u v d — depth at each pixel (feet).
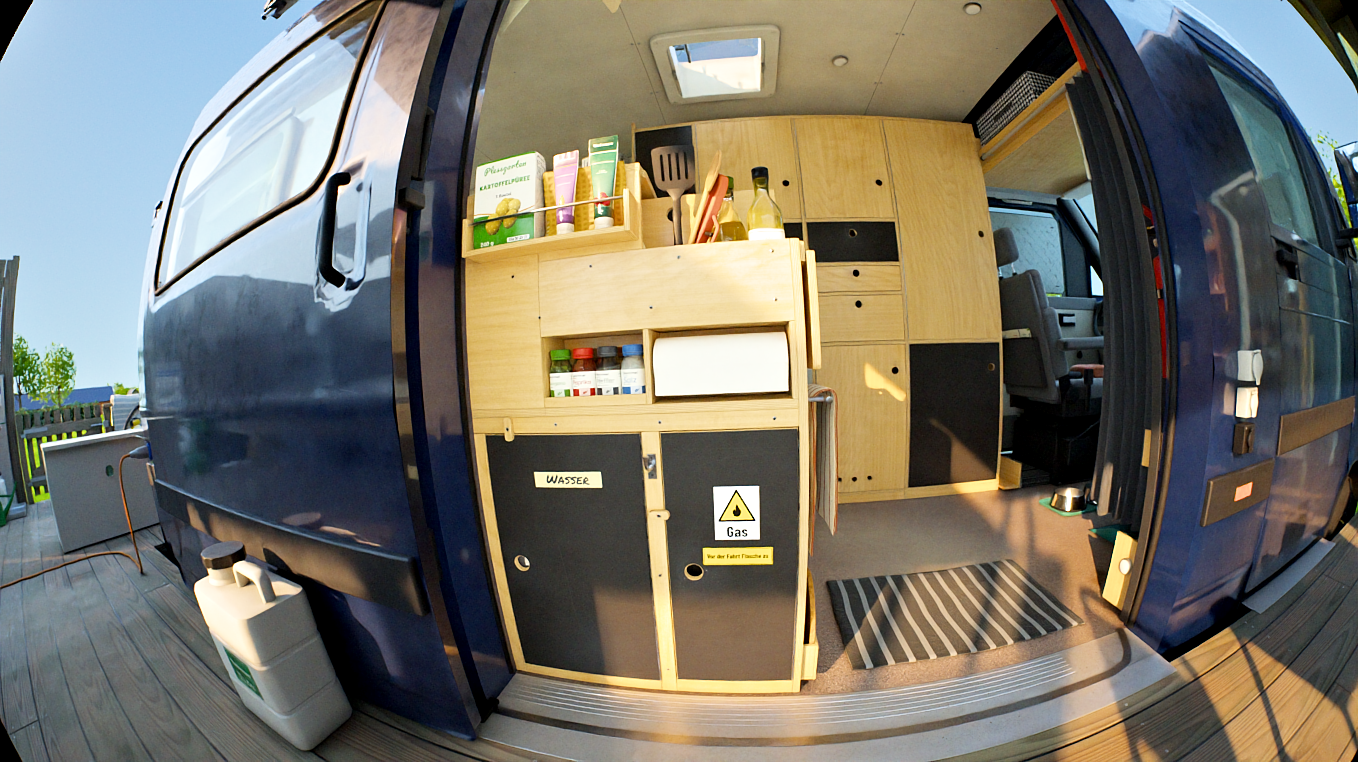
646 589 2.436
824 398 2.274
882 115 5.910
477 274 2.435
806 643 2.522
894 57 4.385
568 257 2.349
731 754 1.883
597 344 2.716
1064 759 1.199
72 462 2.000
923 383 5.689
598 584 2.477
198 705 1.224
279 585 1.709
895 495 5.862
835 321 5.807
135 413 5.282
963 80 4.575
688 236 2.580
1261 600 1.179
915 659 2.441
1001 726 1.626
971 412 5.608
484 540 2.500
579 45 4.235
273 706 1.318
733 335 2.376
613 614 2.481
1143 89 1.446
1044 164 5.037
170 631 1.739
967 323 5.525
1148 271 1.903
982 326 5.492
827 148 5.613
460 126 2.240
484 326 2.451
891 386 5.760
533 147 6.731
